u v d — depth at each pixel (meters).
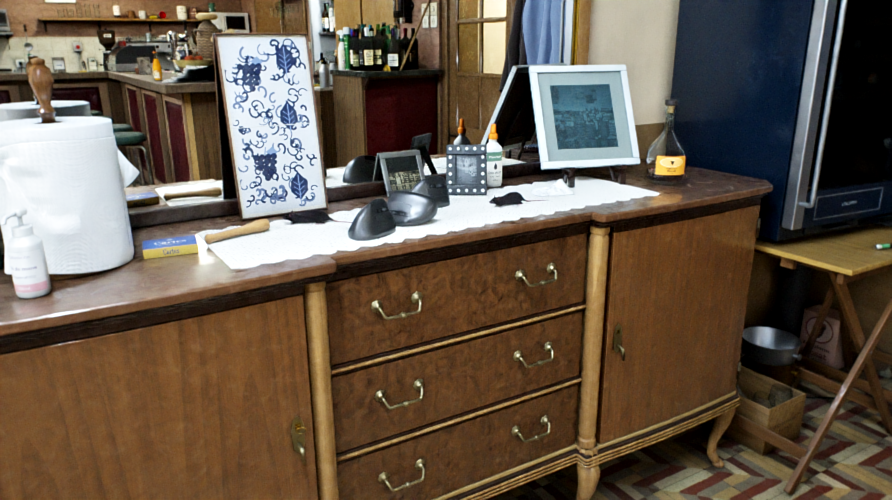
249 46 1.490
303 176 1.578
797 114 1.857
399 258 1.347
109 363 1.074
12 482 1.050
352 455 1.409
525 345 1.591
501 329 1.534
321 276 1.221
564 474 2.119
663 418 1.871
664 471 2.128
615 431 1.786
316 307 1.247
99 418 1.089
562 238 1.566
